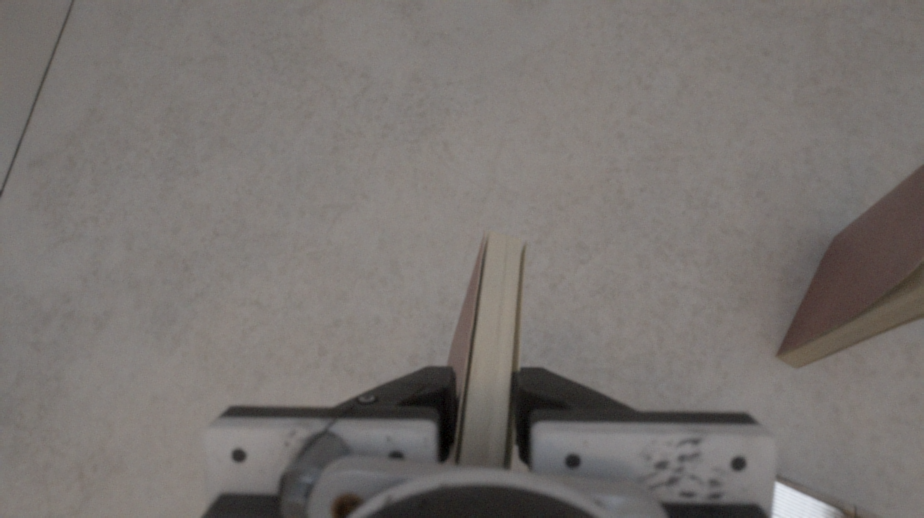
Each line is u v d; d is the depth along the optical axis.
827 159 0.465
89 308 0.497
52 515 0.439
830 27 0.508
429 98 0.532
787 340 0.410
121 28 0.609
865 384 0.404
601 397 0.150
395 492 0.081
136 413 0.459
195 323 0.481
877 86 0.483
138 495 0.437
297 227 0.501
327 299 0.474
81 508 0.438
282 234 0.500
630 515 0.083
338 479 0.088
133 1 0.621
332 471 0.089
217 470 0.108
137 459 0.446
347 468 0.089
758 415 0.405
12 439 0.464
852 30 0.504
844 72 0.491
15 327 0.499
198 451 0.443
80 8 0.627
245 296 0.484
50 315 0.499
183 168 0.537
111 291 0.501
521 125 0.510
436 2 0.571
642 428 0.105
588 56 0.527
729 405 0.410
